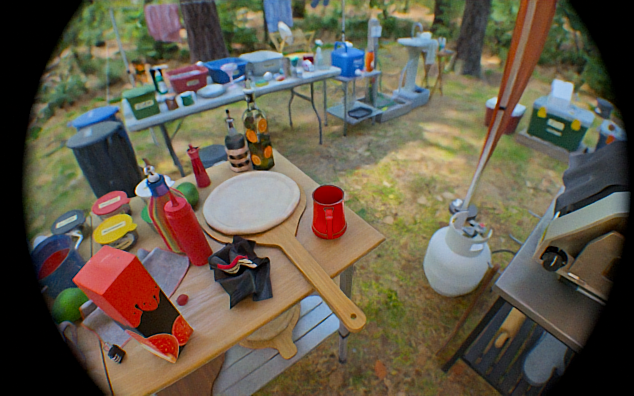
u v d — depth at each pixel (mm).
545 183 2170
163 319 398
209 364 878
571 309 597
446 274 1262
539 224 850
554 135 2452
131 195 1807
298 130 3108
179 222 513
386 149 2694
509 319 1008
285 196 773
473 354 958
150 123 1671
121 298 318
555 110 2342
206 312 510
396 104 3487
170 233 583
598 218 479
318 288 534
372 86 3432
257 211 724
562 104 2380
